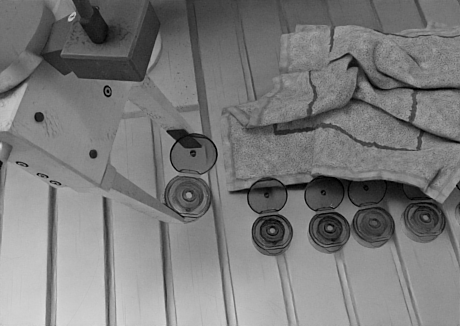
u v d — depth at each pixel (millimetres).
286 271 584
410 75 600
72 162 354
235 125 604
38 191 621
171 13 721
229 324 560
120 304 560
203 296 562
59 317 555
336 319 548
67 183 381
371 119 604
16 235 597
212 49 710
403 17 728
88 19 282
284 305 556
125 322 551
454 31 686
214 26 728
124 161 637
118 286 569
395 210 601
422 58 629
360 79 609
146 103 454
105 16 305
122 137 652
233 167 606
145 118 663
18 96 321
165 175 627
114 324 563
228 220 600
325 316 550
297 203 607
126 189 414
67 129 351
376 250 580
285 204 607
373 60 589
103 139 379
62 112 347
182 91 663
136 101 454
